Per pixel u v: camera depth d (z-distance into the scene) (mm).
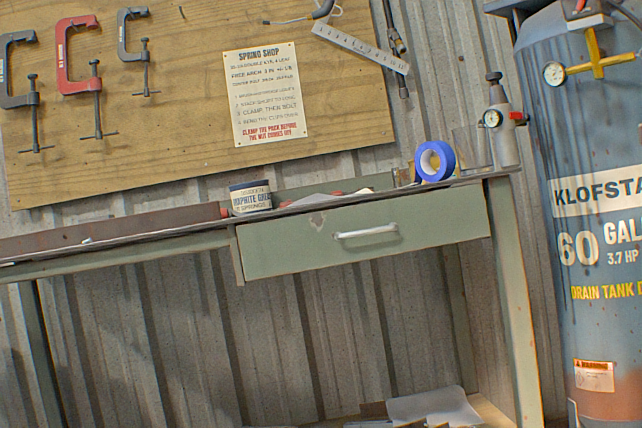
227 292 2121
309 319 2132
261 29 2078
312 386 2102
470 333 2041
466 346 2039
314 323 2132
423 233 1436
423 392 2147
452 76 2166
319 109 2083
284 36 2081
